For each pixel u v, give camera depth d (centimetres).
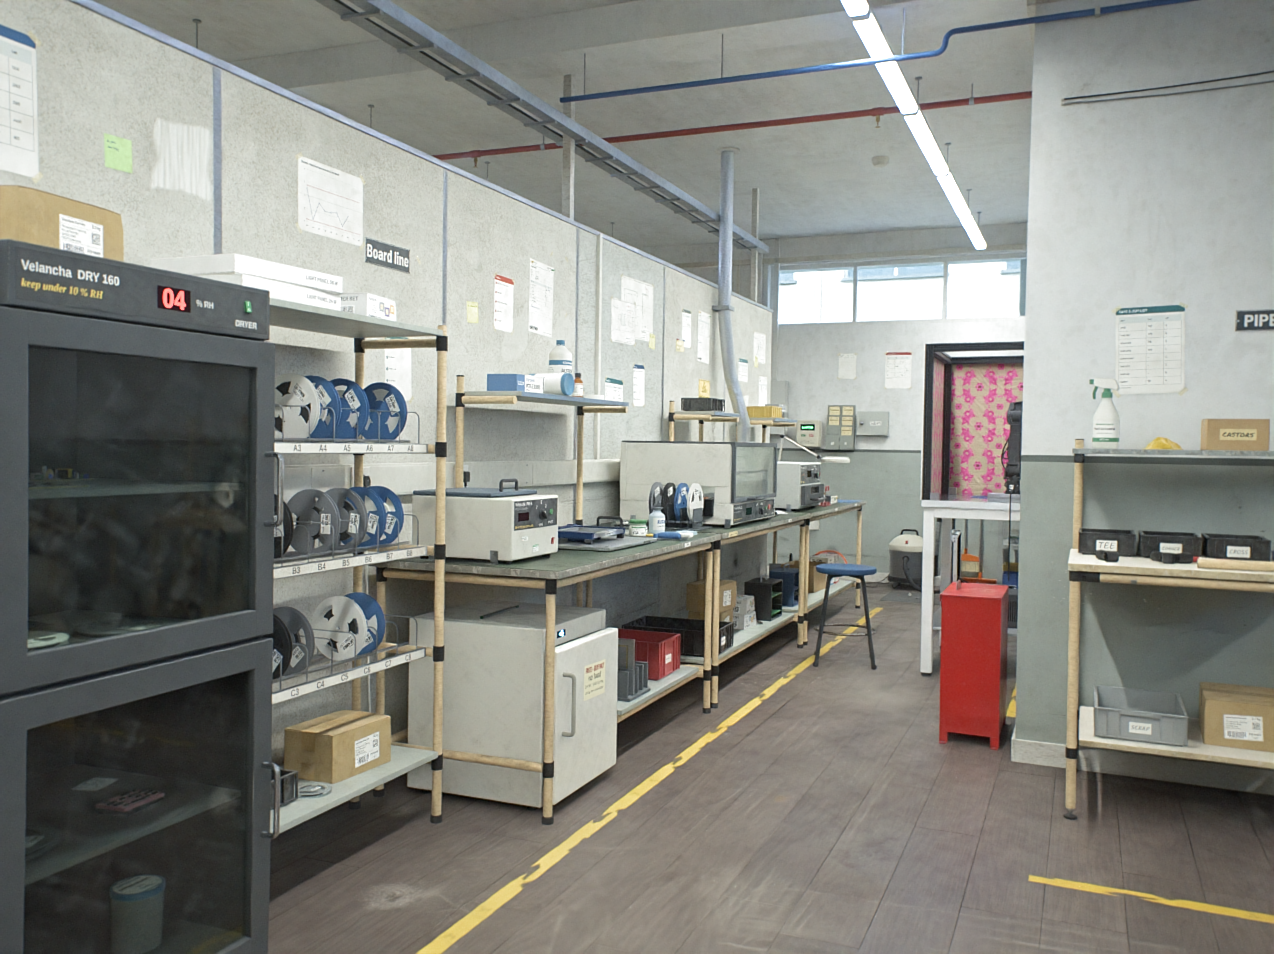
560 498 468.0
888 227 870.4
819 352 911.5
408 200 359.1
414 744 341.5
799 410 919.1
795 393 920.2
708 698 449.5
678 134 584.4
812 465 636.6
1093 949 245.2
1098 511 377.7
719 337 664.3
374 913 256.7
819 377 911.9
